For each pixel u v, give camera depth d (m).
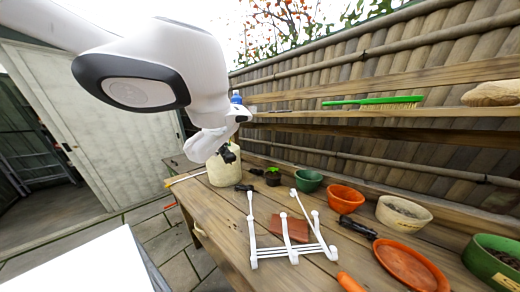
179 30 0.127
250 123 0.801
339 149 0.715
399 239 0.358
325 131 0.526
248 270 0.291
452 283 0.264
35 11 0.141
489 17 0.349
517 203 0.417
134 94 0.150
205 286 0.754
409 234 0.374
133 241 0.380
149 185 1.517
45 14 0.145
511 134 0.278
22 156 1.584
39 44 0.830
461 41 0.391
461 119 0.434
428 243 0.346
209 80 0.172
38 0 0.138
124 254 0.345
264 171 0.805
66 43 0.168
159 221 1.228
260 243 0.352
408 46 0.449
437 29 0.411
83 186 1.871
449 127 0.457
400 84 0.362
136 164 1.372
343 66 0.589
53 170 1.842
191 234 0.883
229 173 0.609
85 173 1.144
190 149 0.246
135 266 0.316
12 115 1.531
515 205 0.421
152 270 0.516
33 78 0.850
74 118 1.009
